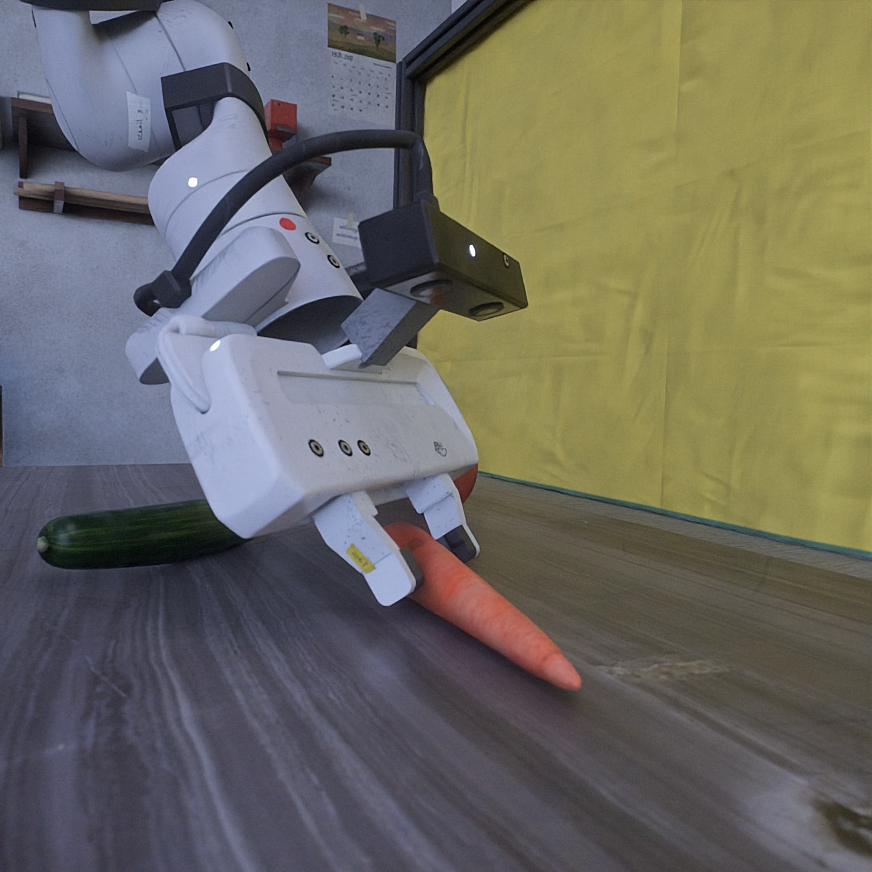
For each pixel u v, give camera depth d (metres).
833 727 0.221
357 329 0.340
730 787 0.185
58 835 0.158
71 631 0.287
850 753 0.205
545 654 0.245
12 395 1.701
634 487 0.663
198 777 0.183
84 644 0.273
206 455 0.266
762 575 0.411
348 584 0.368
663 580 0.394
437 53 0.920
